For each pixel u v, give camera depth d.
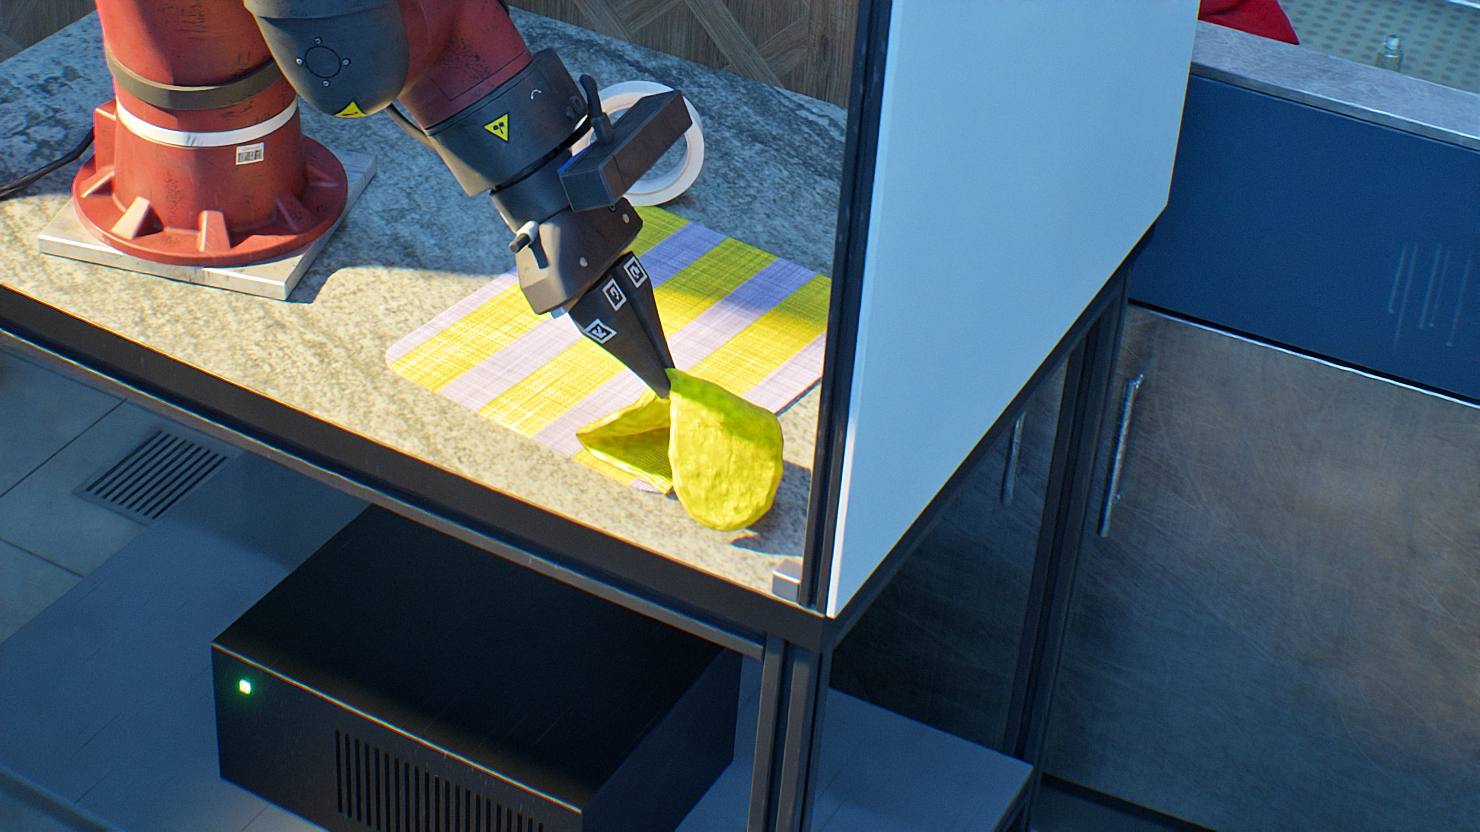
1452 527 2.108
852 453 1.480
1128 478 2.247
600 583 1.640
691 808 2.172
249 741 2.128
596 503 1.630
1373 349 2.082
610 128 1.546
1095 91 1.735
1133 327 2.185
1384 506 2.133
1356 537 2.157
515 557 1.670
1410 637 2.169
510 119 1.559
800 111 2.129
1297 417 2.141
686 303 1.849
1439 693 2.176
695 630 1.612
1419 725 2.199
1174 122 1.965
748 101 2.140
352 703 2.044
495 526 1.668
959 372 1.626
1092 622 2.326
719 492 1.593
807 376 1.772
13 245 1.867
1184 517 2.234
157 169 1.839
